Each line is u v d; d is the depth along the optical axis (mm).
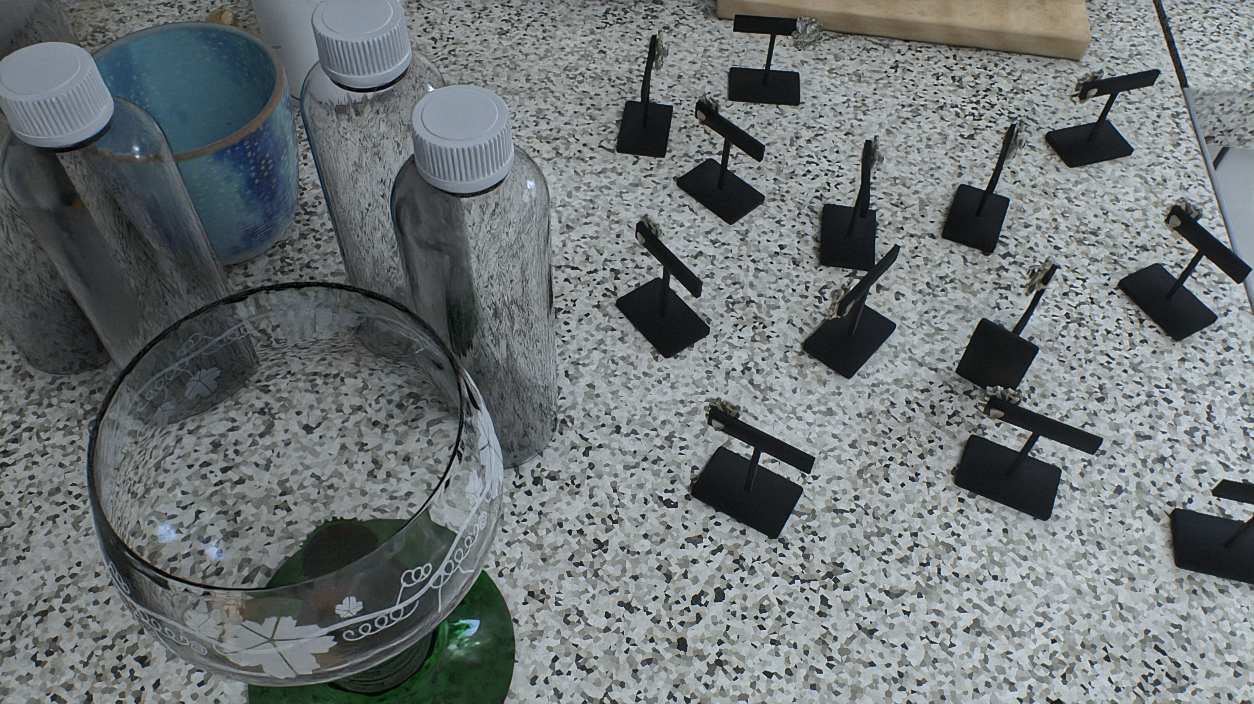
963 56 558
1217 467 407
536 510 387
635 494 392
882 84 542
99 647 351
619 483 395
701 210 483
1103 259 472
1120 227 484
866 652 358
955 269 466
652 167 500
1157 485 401
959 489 397
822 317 447
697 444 406
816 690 349
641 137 508
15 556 370
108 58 419
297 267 455
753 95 530
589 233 472
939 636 362
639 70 543
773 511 386
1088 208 491
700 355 432
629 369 427
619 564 375
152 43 429
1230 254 417
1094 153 510
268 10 473
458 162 282
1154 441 413
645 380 424
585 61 547
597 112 522
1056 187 499
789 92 532
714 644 358
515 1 576
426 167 288
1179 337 442
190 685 344
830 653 357
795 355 434
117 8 562
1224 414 422
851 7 555
